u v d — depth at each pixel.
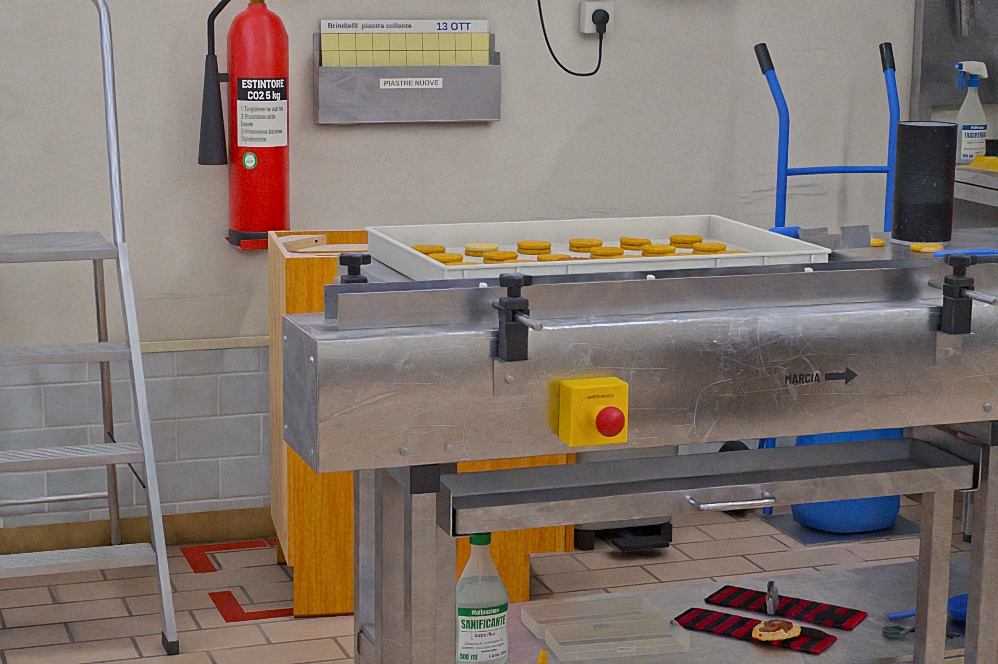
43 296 4.366
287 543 4.041
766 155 4.903
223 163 4.319
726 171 4.874
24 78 4.265
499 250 3.112
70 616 4.070
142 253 4.423
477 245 3.053
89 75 4.310
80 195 4.352
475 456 2.509
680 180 4.836
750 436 2.638
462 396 2.487
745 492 2.656
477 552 4.129
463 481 2.698
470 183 4.654
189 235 4.451
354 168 4.551
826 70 4.915
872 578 3.432
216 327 4.512
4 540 4.431
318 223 4.547
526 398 2.518
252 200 4.322
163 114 4.380
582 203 4.760
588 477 2.761
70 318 4.395
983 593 2.822
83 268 4.384
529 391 2.517
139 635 3.963
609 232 3.203
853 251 3.184
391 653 2.676
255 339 4.540
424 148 4.599
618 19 4.702
